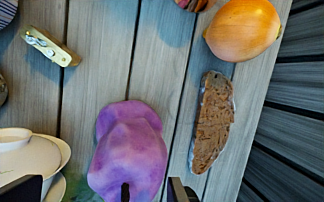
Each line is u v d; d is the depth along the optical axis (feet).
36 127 0.631
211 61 0.770
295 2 1.109
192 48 0.735
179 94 0.761
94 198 0.755
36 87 0.603
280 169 1.057
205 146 0.807
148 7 0.649
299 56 1.052
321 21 0.940
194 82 0.769
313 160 0.895
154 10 0.657
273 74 1.197
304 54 1.005
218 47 0.602
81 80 0.639
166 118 0.769
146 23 0.659
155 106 0.742
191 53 0.739
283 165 1.041
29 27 0.487
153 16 0.661
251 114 0.900
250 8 0.507
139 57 0.679
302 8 1.085
